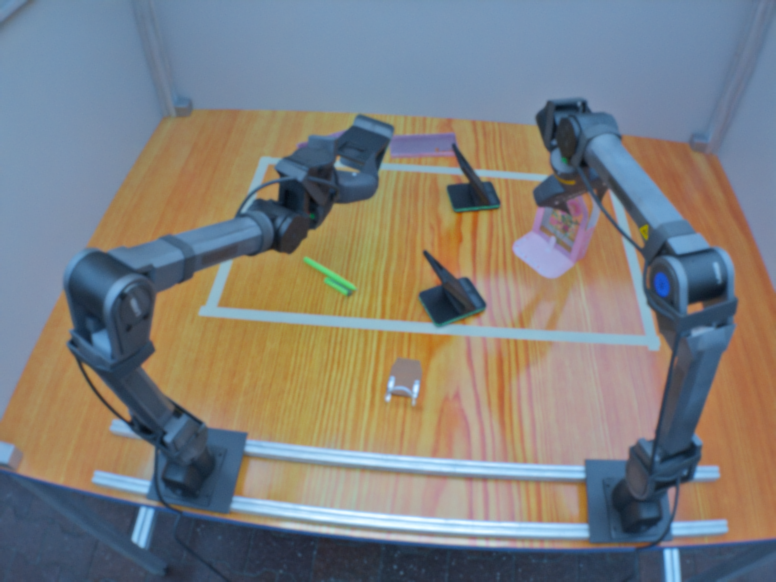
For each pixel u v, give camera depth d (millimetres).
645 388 962
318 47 1358
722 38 1190
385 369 996
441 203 1268
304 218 776
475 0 1224
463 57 1342
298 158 776
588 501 808
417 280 1125
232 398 957
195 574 1559
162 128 1473
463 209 1238
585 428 916
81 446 888
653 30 1212
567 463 877
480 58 1338
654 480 660
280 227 747
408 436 914
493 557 1604
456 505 838
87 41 1090
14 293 949
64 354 1008
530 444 901
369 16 1283
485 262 1155
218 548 1616
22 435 894
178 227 1225
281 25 1318
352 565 1592
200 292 1107
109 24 1164
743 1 1106
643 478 683
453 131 1444
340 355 1015
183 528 1653
